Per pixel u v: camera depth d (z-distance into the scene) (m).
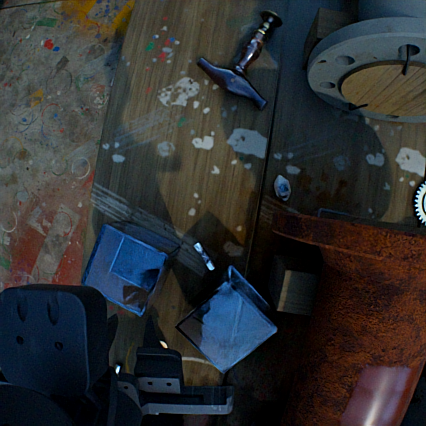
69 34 1.166
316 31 0.278
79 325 0.109
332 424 0.197
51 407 0.077
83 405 0.132
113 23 1.147
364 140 0.353
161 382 0.165
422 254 0.136
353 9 0.348
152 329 0.227
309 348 0.237
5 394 0.077
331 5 0.349
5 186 1.210
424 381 0.329
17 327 0.109
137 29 0.375
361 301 0.198
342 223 0.166
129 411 0.147
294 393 0.242
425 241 0.136
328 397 0.203
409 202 0.350
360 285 0.200
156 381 0.164
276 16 0.328
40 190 1.193
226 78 0.345
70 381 0.106
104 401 0.139
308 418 0.214
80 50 1.165
